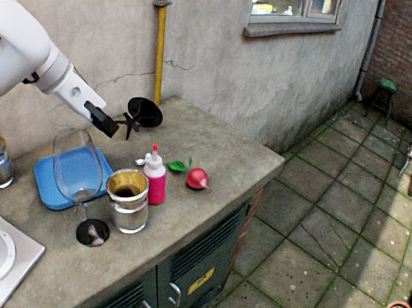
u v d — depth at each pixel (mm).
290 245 1588
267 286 1362
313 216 1787
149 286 635
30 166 653
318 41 1729
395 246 1593
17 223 512
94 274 460
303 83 1879
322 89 2275
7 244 445
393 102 3178
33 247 465
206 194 655
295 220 1748
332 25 1778
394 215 1839
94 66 729
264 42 1269
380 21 2645
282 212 1795
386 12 2729
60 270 452
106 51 731
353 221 1770
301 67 1723
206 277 941
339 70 2418
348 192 2008
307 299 1301
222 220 742
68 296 415
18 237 474
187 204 625
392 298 1269
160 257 537
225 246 894
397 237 1659
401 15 2592
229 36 1070
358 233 1685
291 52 1519
